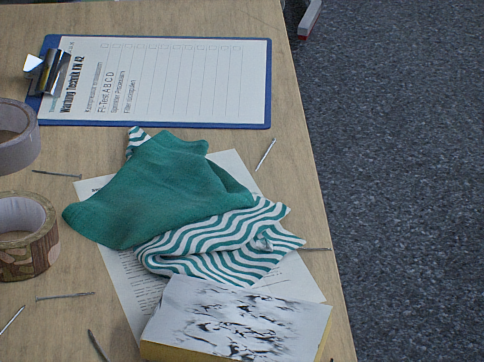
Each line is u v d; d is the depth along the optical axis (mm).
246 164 1429
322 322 1171
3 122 1477
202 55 1624
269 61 1615
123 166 1403
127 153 1436
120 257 1289
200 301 1193
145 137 1467
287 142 1466
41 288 1249
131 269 1274
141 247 1289
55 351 1175
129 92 1548
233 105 1525
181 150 1443
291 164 1429
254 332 1158
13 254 1231
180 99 1535
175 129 1488
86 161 1432
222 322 1169
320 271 1273
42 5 1743
